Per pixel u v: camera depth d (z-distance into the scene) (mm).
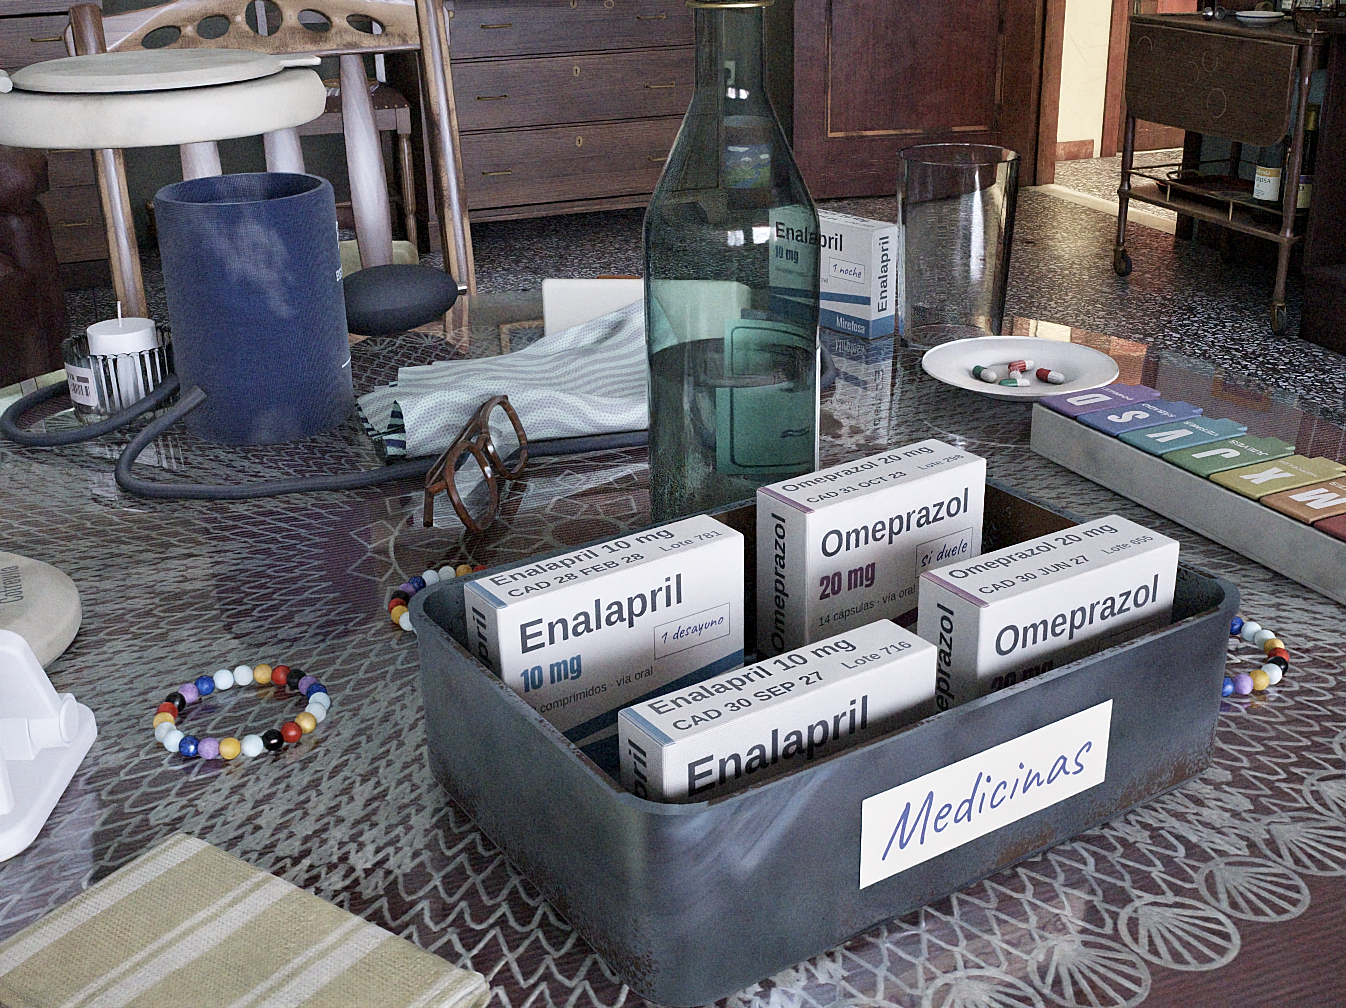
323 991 422
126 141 549
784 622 570
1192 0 5761
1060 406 806
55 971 431
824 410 898
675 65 4662
